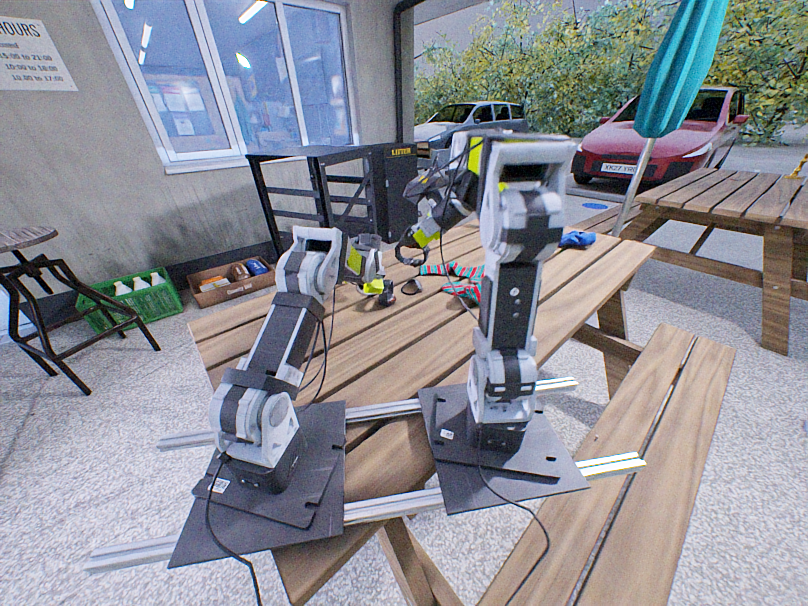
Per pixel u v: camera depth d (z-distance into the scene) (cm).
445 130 728.2
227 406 32.7
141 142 191.8
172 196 213.3
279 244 186.6
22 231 134.6
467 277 94.1
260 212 255.9
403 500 39.1
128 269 214.8
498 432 40.0
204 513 37.7
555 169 30.4
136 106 183.8
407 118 309.4
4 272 132.8
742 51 1057.6
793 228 145.6
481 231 33.6
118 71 173.4
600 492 67.4
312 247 49.3
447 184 48.0
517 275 33.5
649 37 1110.4
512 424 40.0
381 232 318.4
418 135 738.5
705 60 108.9
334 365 63.1
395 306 81.9
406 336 70.7
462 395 51.2
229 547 34.6
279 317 40.8
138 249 213.6
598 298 82.5
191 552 34.3
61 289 196.8
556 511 64.4
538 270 33.3
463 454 42.4
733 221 160.9
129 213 202.4
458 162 42.6
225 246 249.5
